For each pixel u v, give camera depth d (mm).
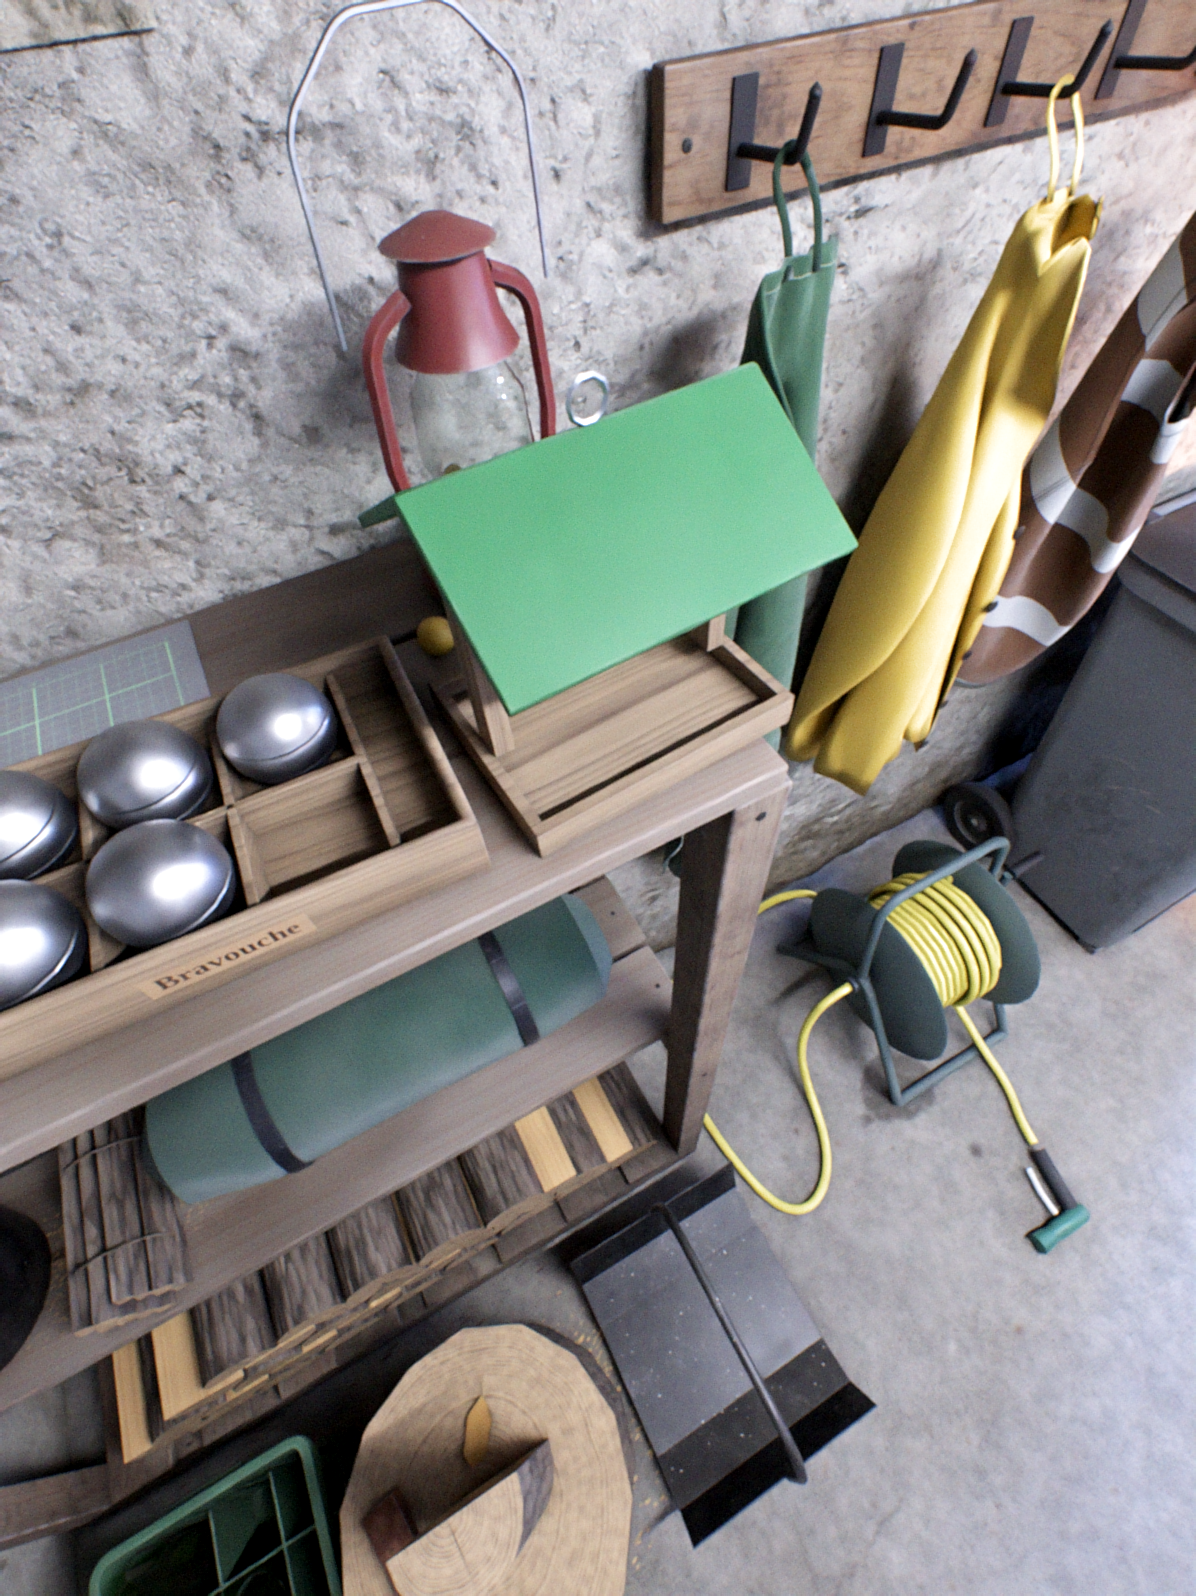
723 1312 1005
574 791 477
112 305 479
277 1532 1205
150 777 426
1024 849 1749
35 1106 383
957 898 1413
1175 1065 1565
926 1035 1384
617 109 532
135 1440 1145
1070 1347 1296
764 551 373
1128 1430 1228
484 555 337
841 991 1452
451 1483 965
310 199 488
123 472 550
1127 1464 1204
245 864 421
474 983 899
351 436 608
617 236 595
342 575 640
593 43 500
